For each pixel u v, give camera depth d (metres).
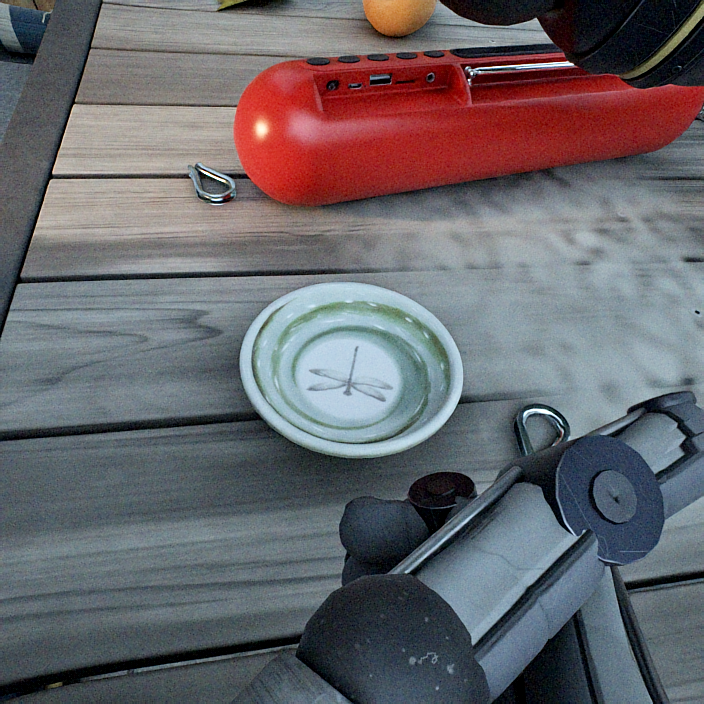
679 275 0.333
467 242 0.332
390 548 0.111
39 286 0.270
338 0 0.567
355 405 0.235
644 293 0.319
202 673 0.174
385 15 0.488
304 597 0.192
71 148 0.347
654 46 0.206
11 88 1.794
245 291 0.284
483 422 0.248
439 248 0.325
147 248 0.296
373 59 0.292
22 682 0.172
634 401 0.266
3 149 0.338
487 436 0.244
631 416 0.086
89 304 0.266
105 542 0.196
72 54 0.426
